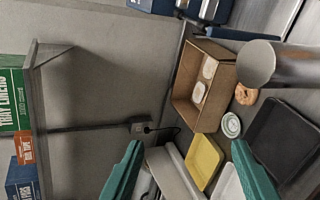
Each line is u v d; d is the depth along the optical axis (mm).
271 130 642
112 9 782
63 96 899
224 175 801
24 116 636
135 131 1087
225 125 815
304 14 547
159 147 1201
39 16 712
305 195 561
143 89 1031
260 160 682
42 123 767
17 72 578
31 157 765
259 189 121
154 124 1190
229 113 778
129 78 969
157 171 1050
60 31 760
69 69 846
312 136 536
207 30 497
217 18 740
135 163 160
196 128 810
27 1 676
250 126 666
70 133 1015
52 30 749
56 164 1088
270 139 647
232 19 745
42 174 726
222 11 732
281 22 578
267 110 634
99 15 778
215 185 904
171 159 1139
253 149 707
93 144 1106
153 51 939
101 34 818
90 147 1109
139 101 1063
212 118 803
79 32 785
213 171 845
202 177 979
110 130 1096
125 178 140
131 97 1031
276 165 631
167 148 1190
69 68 844
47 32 746
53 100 893
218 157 873
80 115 981
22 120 639
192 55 908
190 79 977
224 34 504
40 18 716
